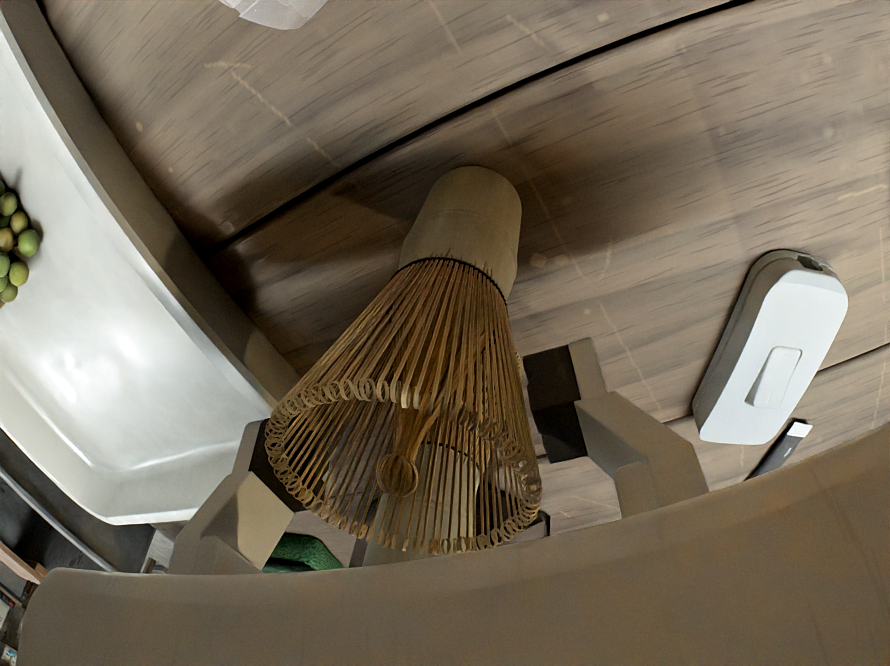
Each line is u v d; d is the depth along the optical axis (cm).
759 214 16.9
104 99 16.5
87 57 15.4
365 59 15.4
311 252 20.1
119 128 17.3
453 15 14.4
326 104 16.4
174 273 18.1
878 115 13.9
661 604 5.6
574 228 18.3
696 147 15.9
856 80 13.4
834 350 20.0
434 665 5.8
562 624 5.8
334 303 21.5
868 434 6.3
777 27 13.0
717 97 14.8
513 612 6.1
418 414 10.7
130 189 17.2
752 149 15.6
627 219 17.8
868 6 11.8
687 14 13.5
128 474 33.6
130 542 40.8
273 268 20.7
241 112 16.8
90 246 20.7
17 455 32.5
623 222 17.9
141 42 15.1
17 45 11.5
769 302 17.0
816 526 5.6
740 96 14.6
